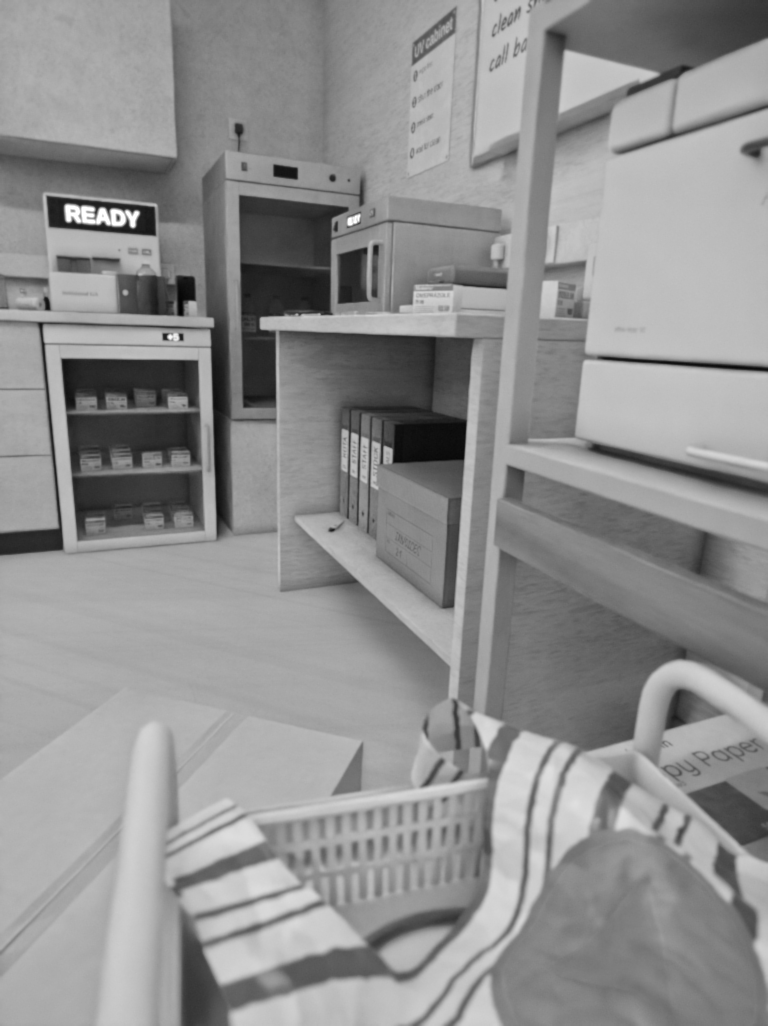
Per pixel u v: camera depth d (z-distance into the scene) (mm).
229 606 2123
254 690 1636
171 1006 496
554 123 702
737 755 944
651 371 652
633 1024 293
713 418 591
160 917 284
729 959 320
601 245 701
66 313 2320
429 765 486
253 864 383
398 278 1708
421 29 2180
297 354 2068
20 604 2084
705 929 332
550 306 1104
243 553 2626
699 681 495
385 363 2192
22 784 1085
